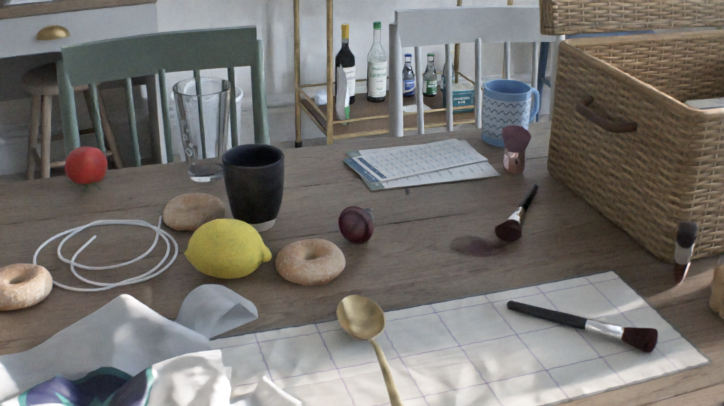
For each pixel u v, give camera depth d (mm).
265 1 3203
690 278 1073
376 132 3009
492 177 1343
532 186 1290
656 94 1070
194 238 1044
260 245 1050
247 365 910
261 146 1189
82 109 3159
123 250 1128
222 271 1037
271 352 931
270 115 3384
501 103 1415
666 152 1067
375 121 3093
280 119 3404
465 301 1026
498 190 1303
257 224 1165
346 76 3186
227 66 1663
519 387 879
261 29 3244
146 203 1253
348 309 990
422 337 960
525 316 997
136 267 1089
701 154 1035
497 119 1430
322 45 3346
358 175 1346
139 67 1612
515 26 1839
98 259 1105
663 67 1361
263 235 1170
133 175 1340
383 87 3249
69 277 1063
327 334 963
